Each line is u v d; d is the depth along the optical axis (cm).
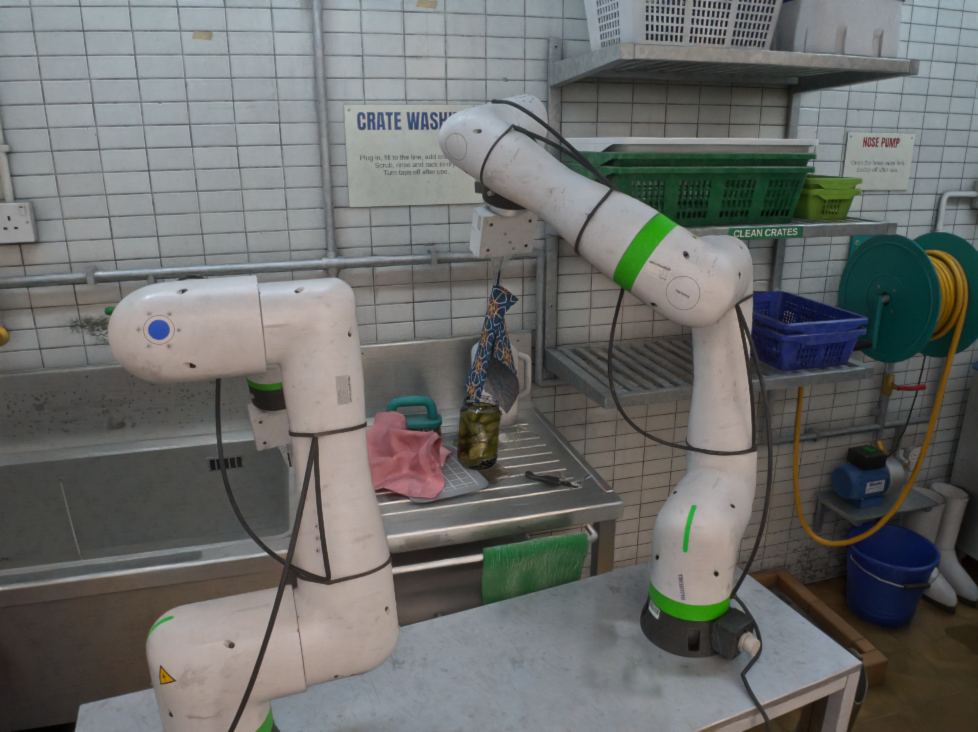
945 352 199.4
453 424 179.7
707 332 116.5
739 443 119.2
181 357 79.2
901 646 216.9
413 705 101.8
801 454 231.4
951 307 189.5
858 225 160.8
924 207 216.0
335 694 103.8
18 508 159.9
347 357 86.5
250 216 164.0
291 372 85.3
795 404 224.5
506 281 185.9
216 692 79.9
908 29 196.3
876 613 225.4
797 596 231.1
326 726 97.8
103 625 124.4
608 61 139.5
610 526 142.8
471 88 169.0
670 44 144.5
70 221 153.8
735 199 154.2
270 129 159.7
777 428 225.3
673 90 182.8
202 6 148.6
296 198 165.7
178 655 79.1
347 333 86.7
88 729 96.3
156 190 156.9
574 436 205.4
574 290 191.9
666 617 112.0
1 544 160.9
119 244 158.0
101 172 152.7
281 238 167.4
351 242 172.1
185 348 78.9
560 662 110.3
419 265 178.4
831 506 232.8
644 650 112.7
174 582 119.9
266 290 84.1
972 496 239.8
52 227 153.2
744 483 120.4
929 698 195.3
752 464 121.6
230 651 80.6
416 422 170.3
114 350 78.5
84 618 122.9
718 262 97.4
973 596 233.1
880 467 223.4
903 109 203.6
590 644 114.3
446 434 174.4
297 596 87.6
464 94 169.0
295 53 156.4
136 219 157.5
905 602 220.7
